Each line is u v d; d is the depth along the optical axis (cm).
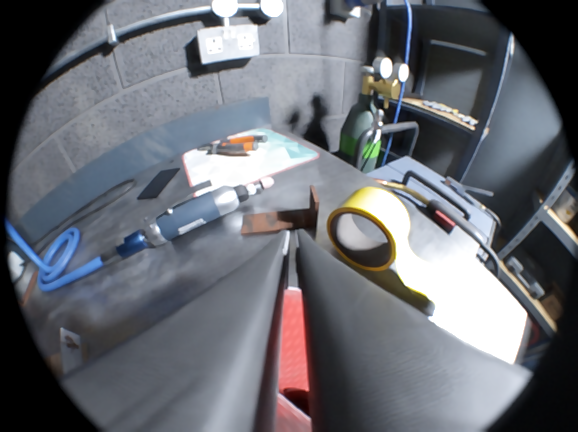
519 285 39.9
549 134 22.1
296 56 41.2
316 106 56.4
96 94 19.8
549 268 32.4
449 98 62.2
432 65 59.2
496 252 52.3
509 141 43.3
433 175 44.8
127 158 32.6
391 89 34.1
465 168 42.3
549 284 28.4
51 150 17.4
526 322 35.4
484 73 38.2
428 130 83.6
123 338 11.1
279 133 44.0
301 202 24.2
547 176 29.0
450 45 43.7
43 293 11.2
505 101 36.3
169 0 15.4
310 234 20.3
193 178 30.3
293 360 9.7
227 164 32.9
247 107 43.5
